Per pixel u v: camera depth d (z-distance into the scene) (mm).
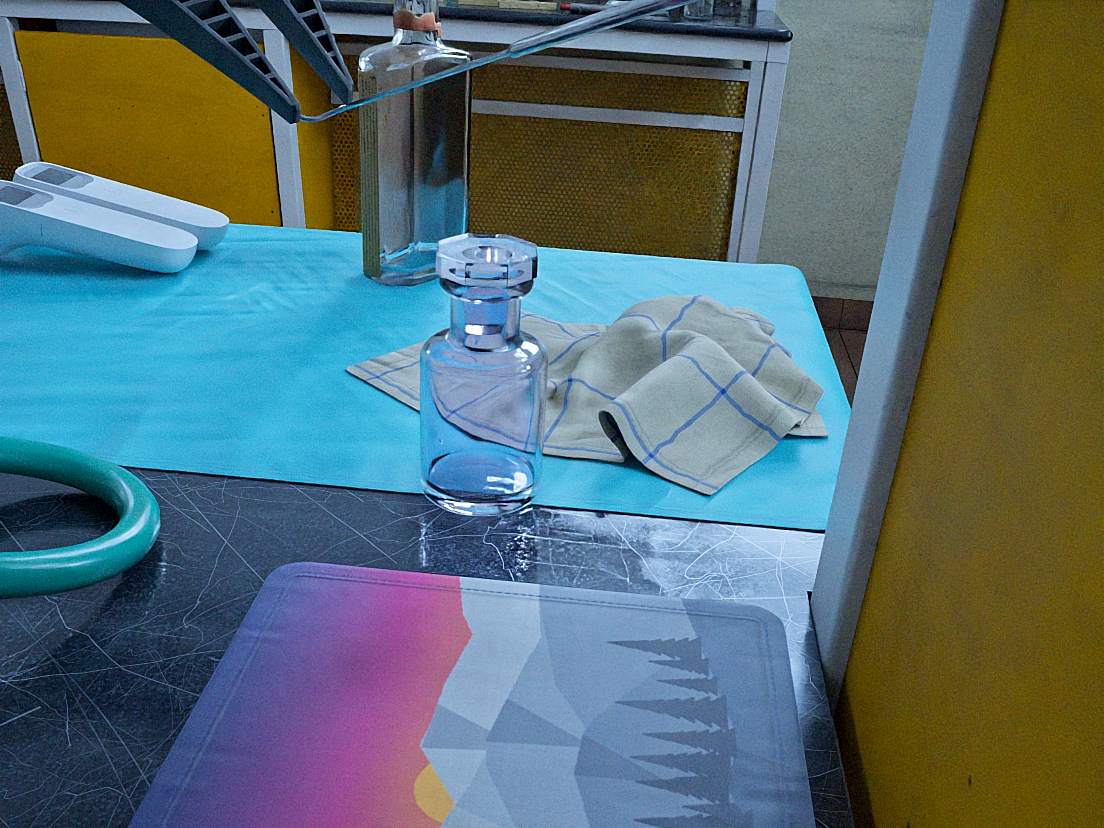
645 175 2758
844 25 2557
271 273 672
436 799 299
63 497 430
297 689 336
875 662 322
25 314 594
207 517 423
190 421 492
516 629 369
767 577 406
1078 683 184
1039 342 216
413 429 496
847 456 353
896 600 306
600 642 365
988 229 253
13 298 615
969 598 244
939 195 279
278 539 412
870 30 2556
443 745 318
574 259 726
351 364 557
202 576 388
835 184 2723
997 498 232
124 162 2288
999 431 235
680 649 363
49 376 526
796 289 692
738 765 316
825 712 341
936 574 271
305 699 332
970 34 259
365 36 2670
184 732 316
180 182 2301
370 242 655
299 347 573
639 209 2519
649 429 479
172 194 2319
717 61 2621
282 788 299
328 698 333
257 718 323
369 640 359
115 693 331
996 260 246
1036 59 230
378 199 638
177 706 328
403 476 458
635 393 477
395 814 293
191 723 320
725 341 555
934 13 288
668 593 394
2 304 606
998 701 221
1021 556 216
